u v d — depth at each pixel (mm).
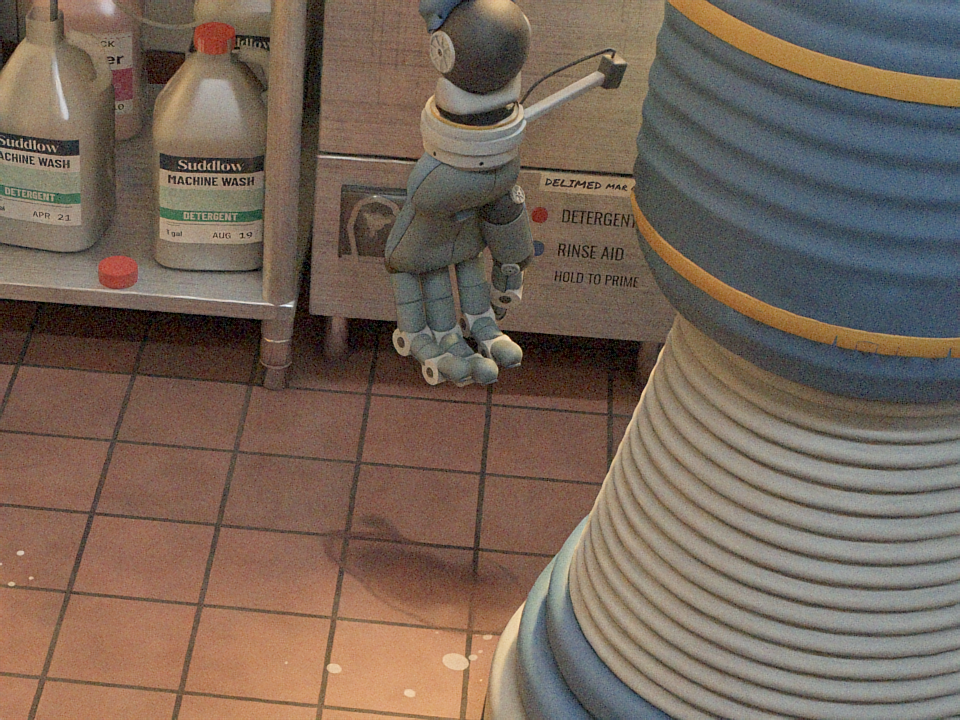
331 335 3011
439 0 1928
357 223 2845
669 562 2089
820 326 1825
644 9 2617
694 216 1870
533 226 2812
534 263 2843
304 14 2674
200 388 2992
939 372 1833
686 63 1806
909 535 1972
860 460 1946
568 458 2868
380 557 2713
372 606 2645
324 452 2880
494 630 2609
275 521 2770
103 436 2909
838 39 1679
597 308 2868
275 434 2911
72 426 2926
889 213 1740
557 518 2772
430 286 2150
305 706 2512
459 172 1996
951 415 1941
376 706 2511
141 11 3152
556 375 3012
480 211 2077
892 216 1740
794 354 1863
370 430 2917
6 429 2922
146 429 2921
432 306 2156
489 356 2153
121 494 2814
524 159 2755
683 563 2077
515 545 2732
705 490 2047
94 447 2891
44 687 2538
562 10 2634
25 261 2988
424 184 2010
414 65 2703
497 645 2421
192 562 2709
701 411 2033
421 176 2010
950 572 1996
